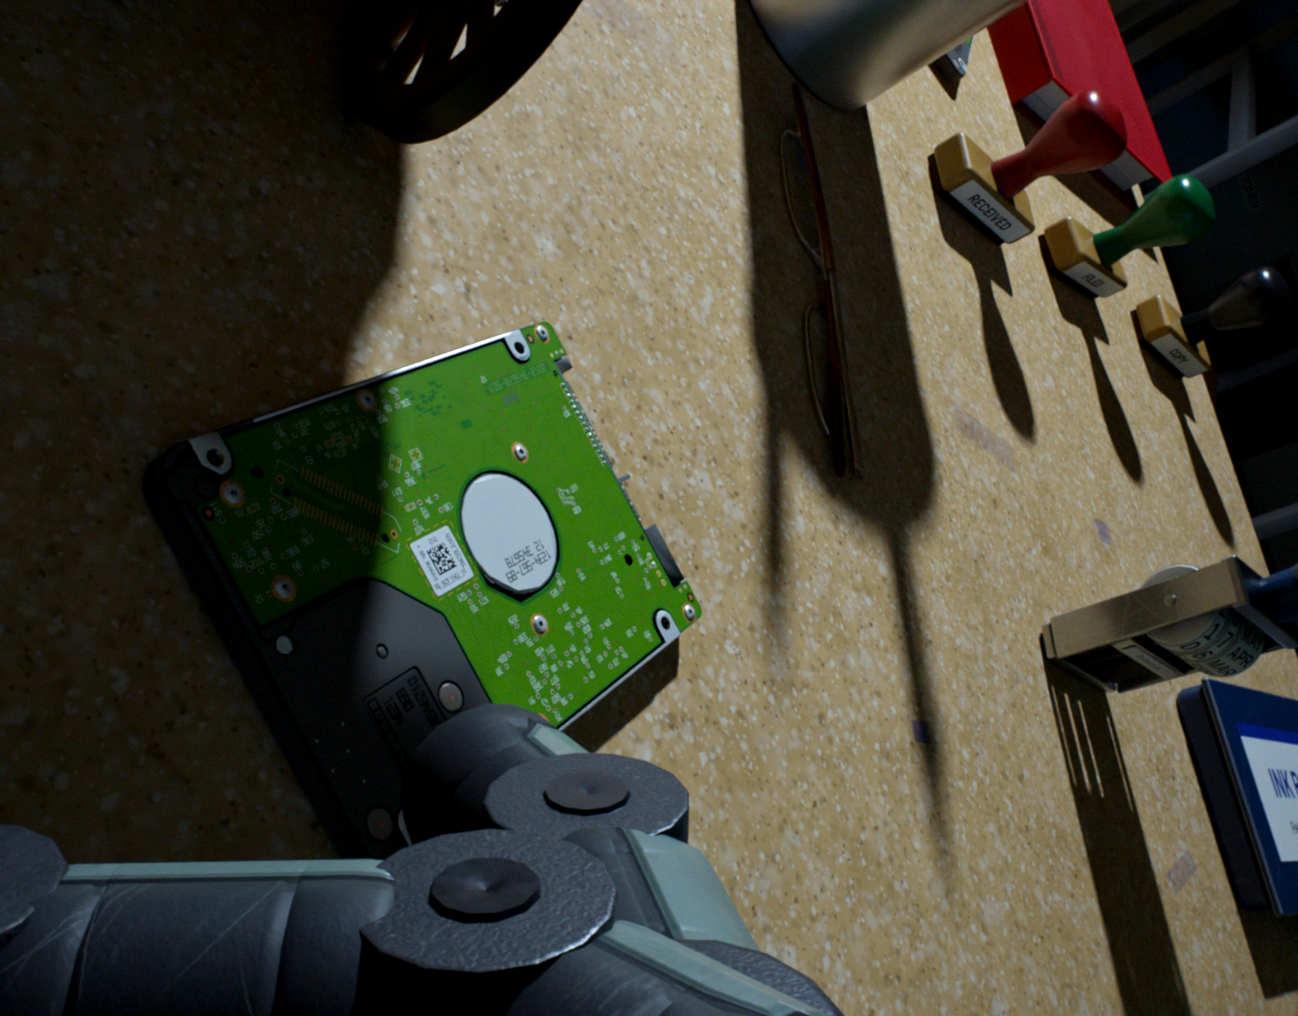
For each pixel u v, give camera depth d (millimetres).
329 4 254
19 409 173
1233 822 441
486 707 130
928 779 315
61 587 169
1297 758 500
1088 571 448
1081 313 555
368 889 75
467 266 256
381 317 232
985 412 431
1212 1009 390
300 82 239
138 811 165
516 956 69
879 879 284
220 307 205
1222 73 1789
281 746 183
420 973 68
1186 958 389
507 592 222
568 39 318
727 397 311
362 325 228
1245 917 438
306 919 72
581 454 250
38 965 69
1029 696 375
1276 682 569
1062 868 351
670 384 295
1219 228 3729
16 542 166
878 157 445
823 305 365
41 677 162
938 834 309
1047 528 434
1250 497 3537
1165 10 2464
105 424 182
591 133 309
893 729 312
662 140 334
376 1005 69
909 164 465
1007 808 340
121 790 164
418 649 201
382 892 75
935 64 529
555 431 246
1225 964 410
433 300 244
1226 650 373
